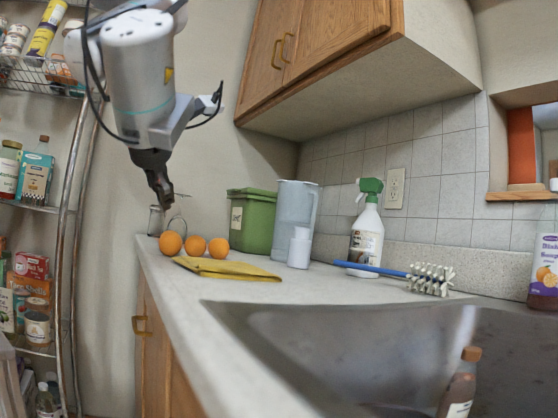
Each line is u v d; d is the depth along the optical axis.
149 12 0.367
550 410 0.284
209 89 1.317
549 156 2.804
